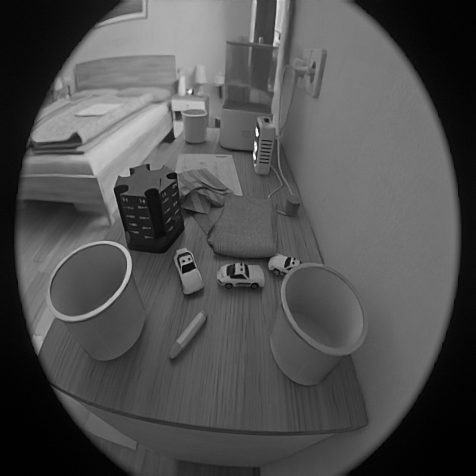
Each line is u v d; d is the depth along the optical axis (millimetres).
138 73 2586
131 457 658
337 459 222
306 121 480
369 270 220
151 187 280
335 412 188
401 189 177
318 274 225
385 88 198
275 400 195
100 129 1424
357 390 203
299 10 559
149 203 286
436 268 133
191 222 380
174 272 297
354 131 266
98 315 160
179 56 2514
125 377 195
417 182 157
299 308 263
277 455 378
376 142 217
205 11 2223
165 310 254
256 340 238
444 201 127
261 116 535
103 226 1565
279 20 1690
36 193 1356
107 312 170
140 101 2010
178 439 294
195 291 278
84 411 725
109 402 176
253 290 287
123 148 1657
